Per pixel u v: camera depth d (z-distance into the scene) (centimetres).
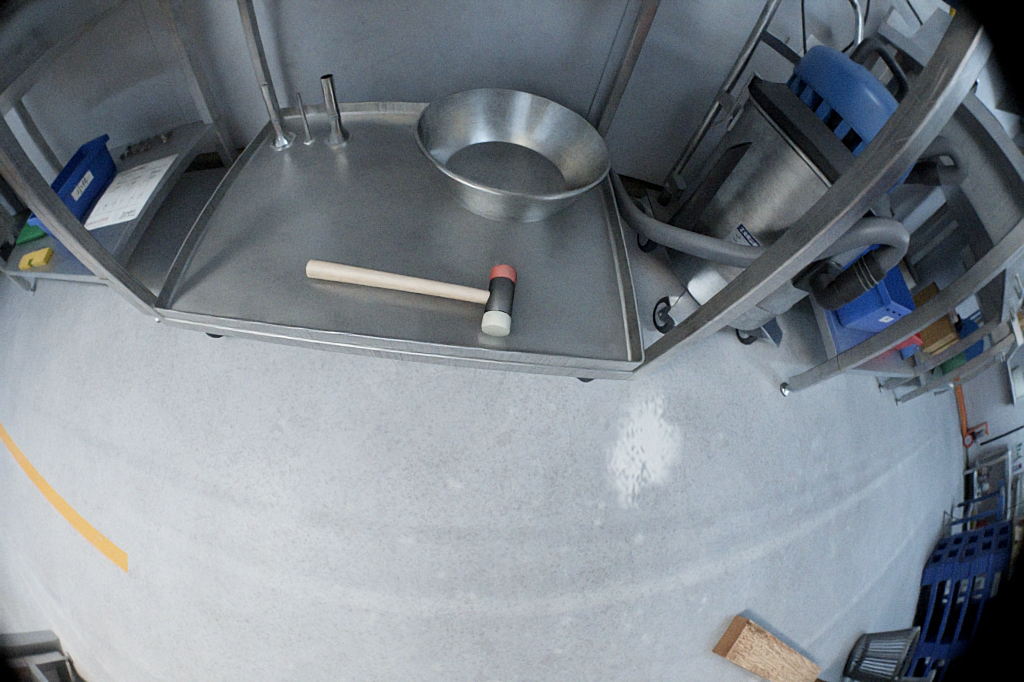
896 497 49.2
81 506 30.3
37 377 37.3
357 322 42.1
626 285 47.7
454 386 56.7
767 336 56.6
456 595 41.7
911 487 50.5
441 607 40.5
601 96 61.9
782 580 42.0
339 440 50.4
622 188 60.3
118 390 45.1
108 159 43.9
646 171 79.5
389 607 39.5
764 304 45.5
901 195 47.7
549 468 52.3
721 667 33.3
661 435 56.4
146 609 26.3
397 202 51.6
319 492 46.3
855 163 10.8
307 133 55.7
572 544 46.9
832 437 59.1
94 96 36.9
